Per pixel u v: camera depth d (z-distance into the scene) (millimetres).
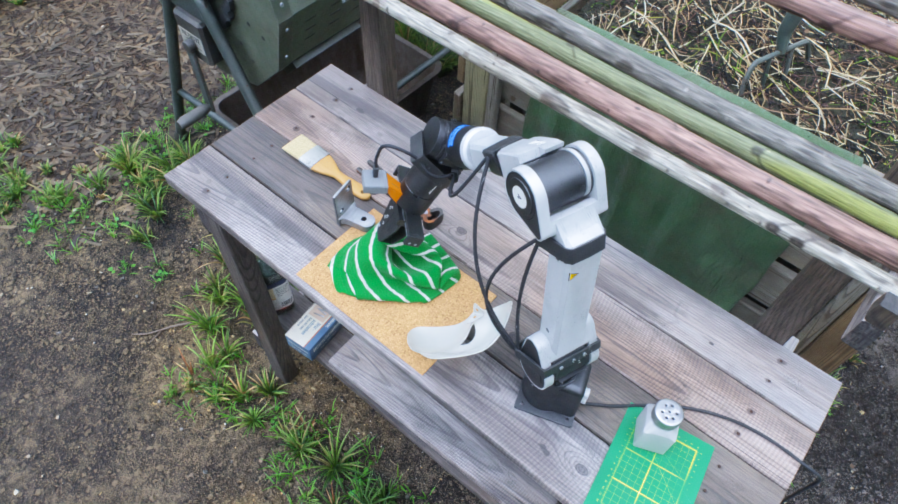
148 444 1668
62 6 2663
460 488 1634
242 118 2200
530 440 951
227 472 1635
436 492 1627
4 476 1610
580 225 704
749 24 1567
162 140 2265
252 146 1262
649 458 939
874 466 1709
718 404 994
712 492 918
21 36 2547
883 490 1673
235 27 1590
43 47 2521
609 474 924
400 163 1251
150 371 1780
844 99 1424
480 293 1087
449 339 1016
